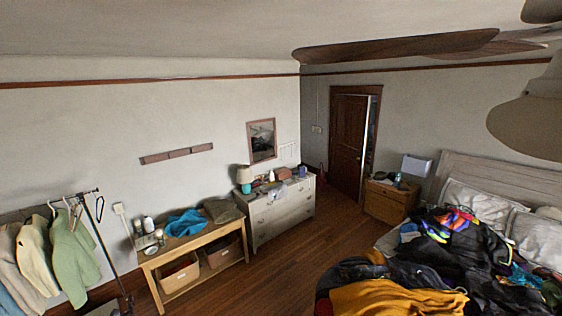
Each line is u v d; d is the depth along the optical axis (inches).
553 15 12.73
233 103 106.50
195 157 101.80
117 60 75.64
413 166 121.05
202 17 35.75
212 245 113.85
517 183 90.61
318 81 169.64
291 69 122.79
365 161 204.11
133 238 94.20
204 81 95.39
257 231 113.14
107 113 77.72
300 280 100.22
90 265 70.60
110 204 85.60
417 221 95.89
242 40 58.06
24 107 65.32
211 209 99.91
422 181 125.06
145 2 28.06
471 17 44.99
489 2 35.34
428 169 117.83
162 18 35.22
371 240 122.20
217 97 100.82
